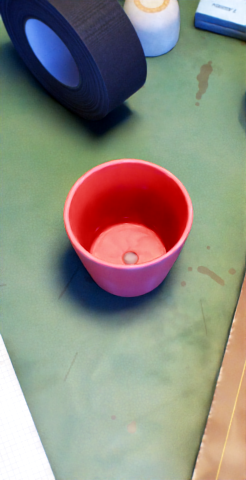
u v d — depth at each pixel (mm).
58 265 931
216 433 823
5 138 995
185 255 935
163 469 844
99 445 853
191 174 974
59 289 920
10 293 918
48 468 836
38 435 857
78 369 885
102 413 866
